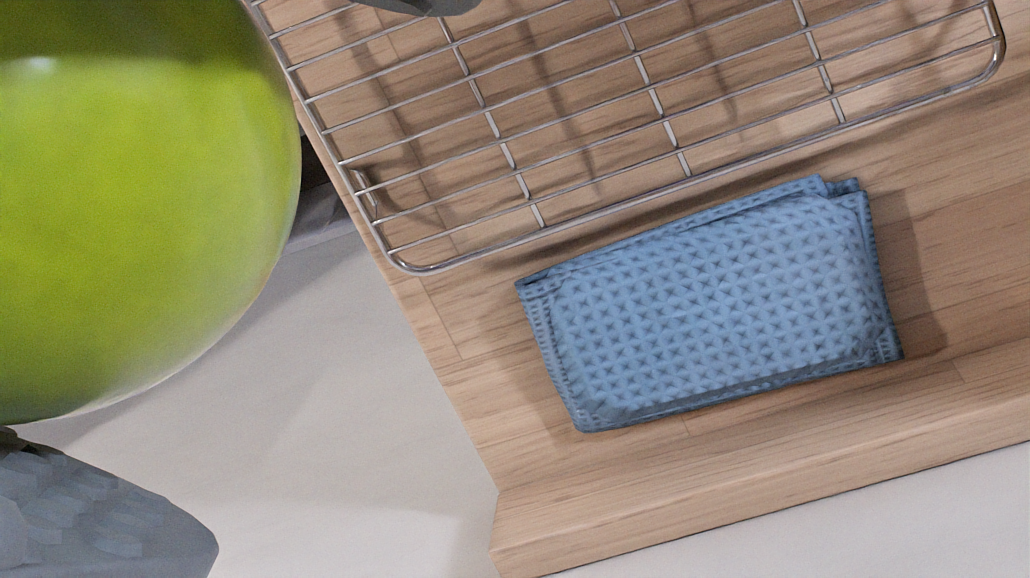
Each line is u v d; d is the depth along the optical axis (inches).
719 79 16.46
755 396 18.28
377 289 35.57
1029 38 16.00
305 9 16.43
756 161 16.12
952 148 16.64
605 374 17.57
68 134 2.51
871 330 17.11
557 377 17.83
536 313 17.26
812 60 16.29
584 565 17.65
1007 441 16.36
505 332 18.12
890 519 15.96
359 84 16.78
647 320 17.20
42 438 34.02
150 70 2.63
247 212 2.87
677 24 16.21
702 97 16.57
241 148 2.82
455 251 17.66
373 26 16.46
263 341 34.90
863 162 16.79
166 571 2.65
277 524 22.90
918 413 16.74
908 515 15.90
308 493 23.70
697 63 16.39
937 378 17.43
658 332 17.26
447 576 18.80
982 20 15.95
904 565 14.98
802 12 15.37
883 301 17.12
